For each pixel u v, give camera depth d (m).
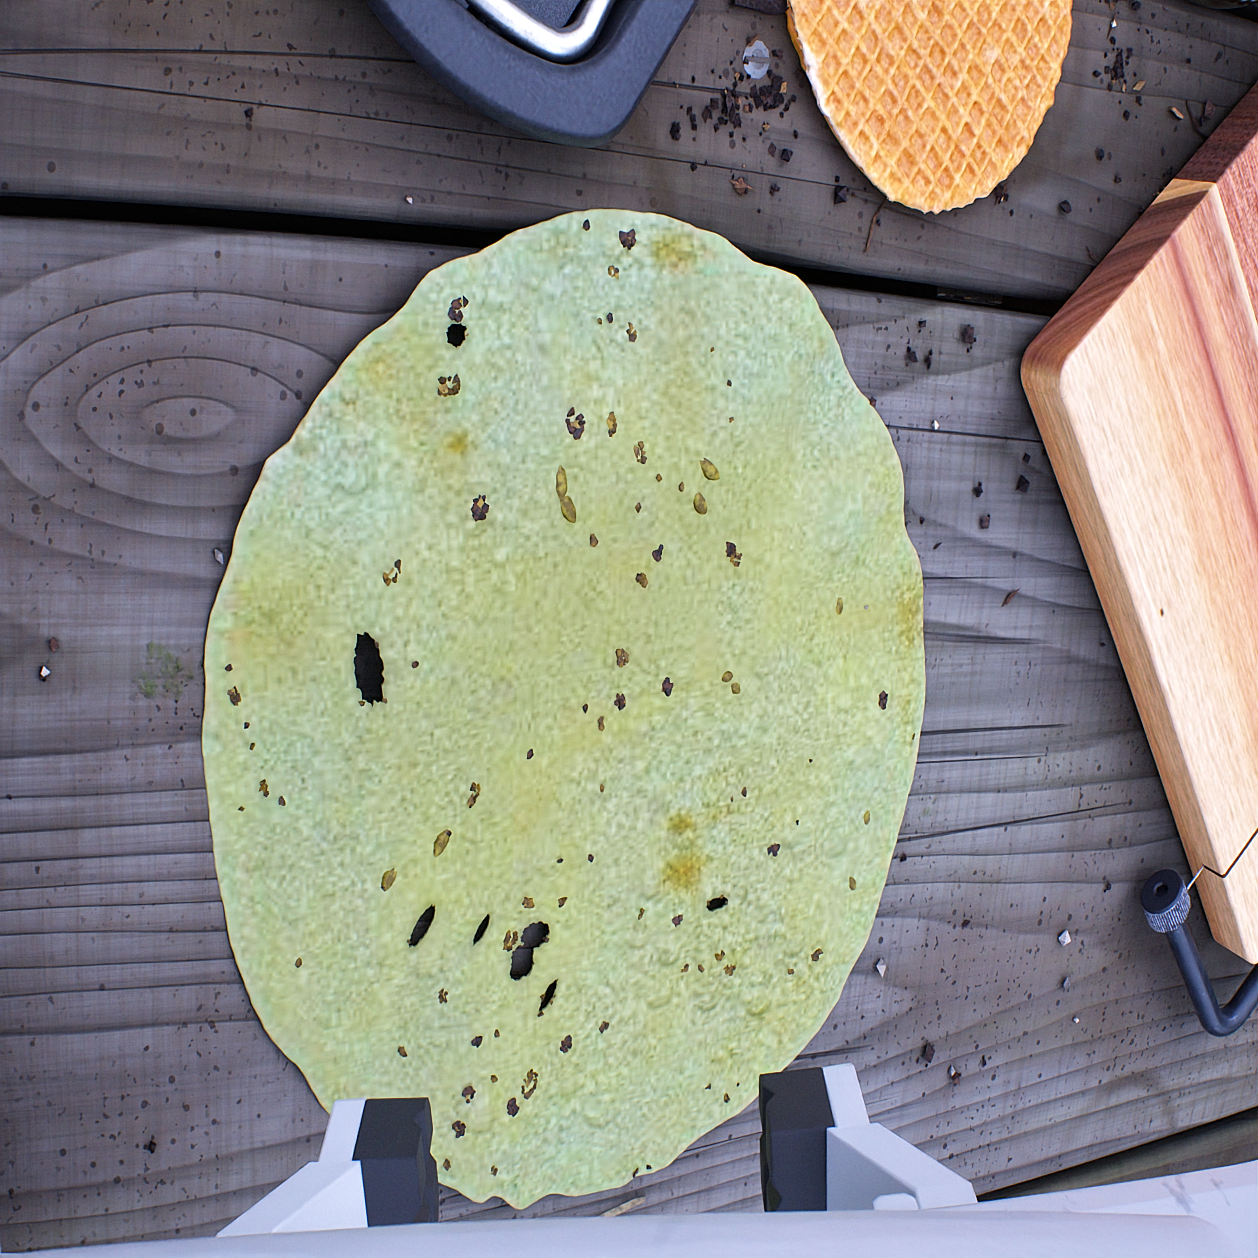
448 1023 0.357
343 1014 0.345
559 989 0.368
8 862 0.304
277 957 0.335
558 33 0.306
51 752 0.304
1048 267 0.401
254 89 0.297
